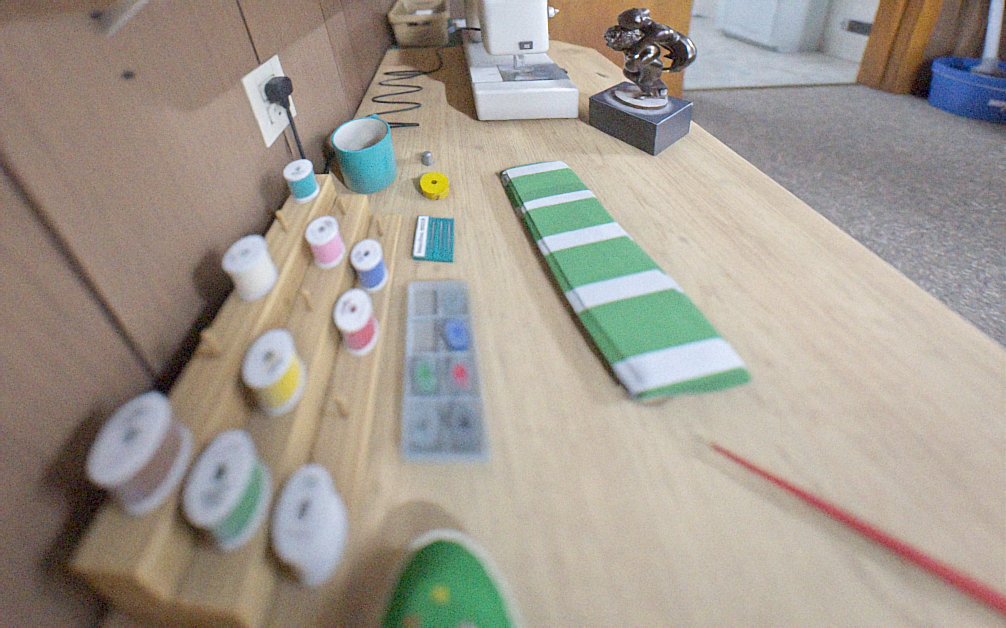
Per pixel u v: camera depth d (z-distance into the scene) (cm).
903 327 24.1
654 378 21.7
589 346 24.8
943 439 19.0
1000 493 17.1
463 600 14.3
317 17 52.5
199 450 16.9
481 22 54.8
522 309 27.6
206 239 25.8
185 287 23.4
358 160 40.1
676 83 146.2
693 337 23.5
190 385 19.4
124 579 13.7
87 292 17.9
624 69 47.9
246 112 32.5
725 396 21.5
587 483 18.7
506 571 16.4
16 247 15.3
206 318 24.8
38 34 17.1
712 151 43.6
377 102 66.6
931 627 14.2
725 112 142.2
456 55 88.6
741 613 14.9
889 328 24.1
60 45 18.0
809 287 27.1
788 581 15.5
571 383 22.9
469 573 15.1
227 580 14.8
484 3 51.1
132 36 22.1
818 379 21.9
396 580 15.4
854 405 20.6
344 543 17.1
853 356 22.8
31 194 16.0
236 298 24.2
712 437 19.9
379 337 25.9
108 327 18.4
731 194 36.8
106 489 17.4
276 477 17.6
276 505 16.9
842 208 92.7
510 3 50.2
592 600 15.5
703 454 19.3
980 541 15.9
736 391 21.7
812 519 16.9
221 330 22.2
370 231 35.6
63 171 17.4
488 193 40.4
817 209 93.2
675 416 20.9
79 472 16.4
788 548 16.2
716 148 44.1
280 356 20.2
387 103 65.7
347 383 23.4
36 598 14.4
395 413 22.3
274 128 36.4
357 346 24.7
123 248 19.8
